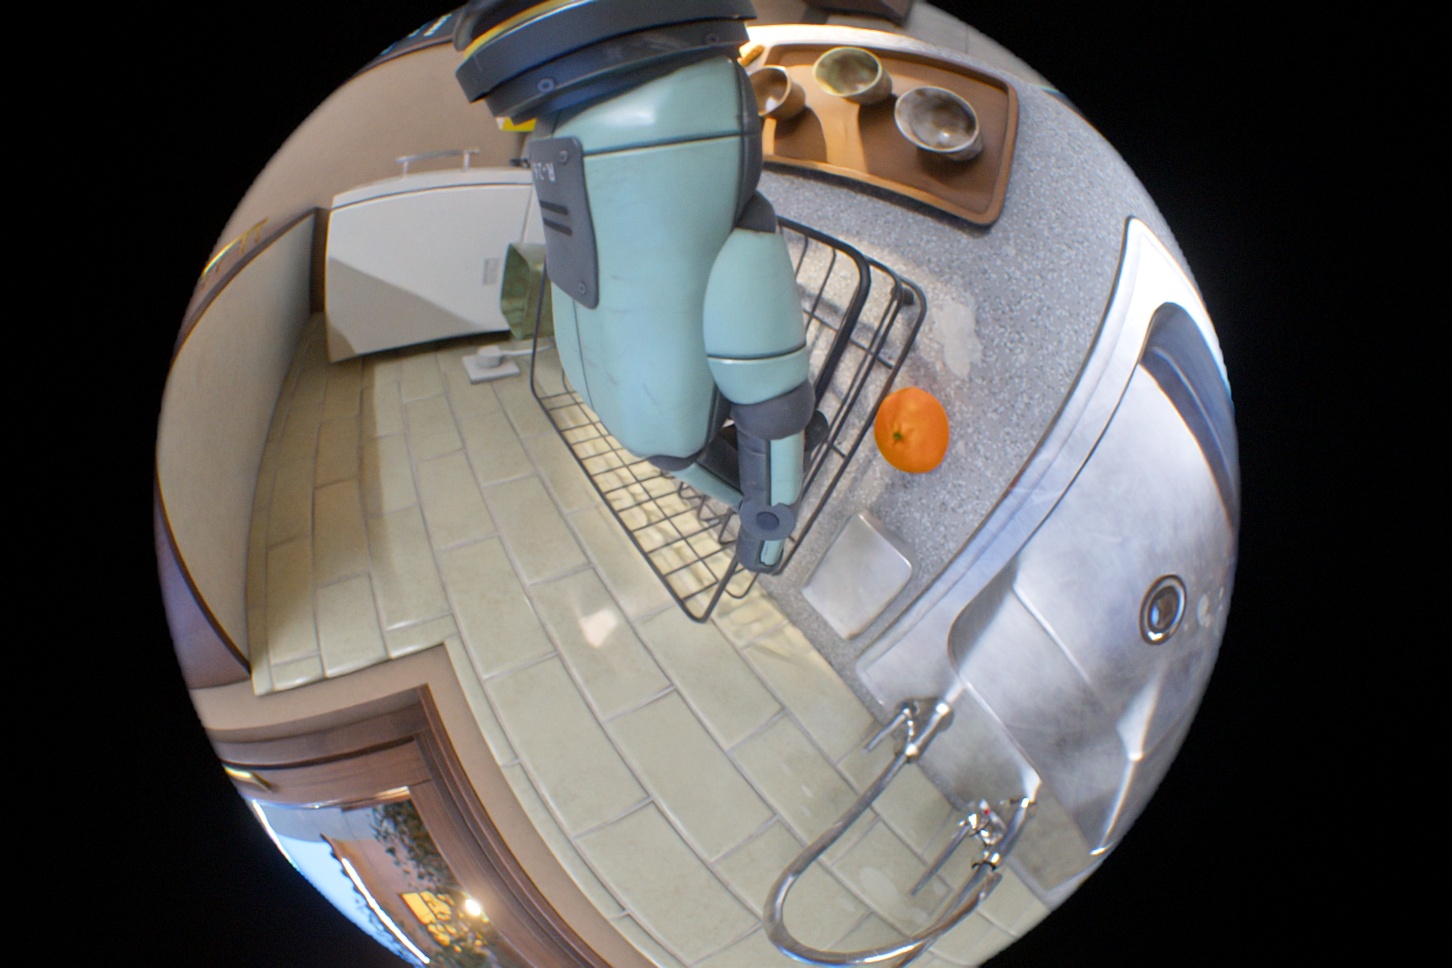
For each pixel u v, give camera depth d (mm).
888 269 214
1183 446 179
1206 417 130
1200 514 160
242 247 173
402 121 481
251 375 312
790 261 83
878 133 227
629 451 112
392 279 497
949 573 299
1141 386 220
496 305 662
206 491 172
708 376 94
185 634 87
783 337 87
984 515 271
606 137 54
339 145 385
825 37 198
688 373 91
